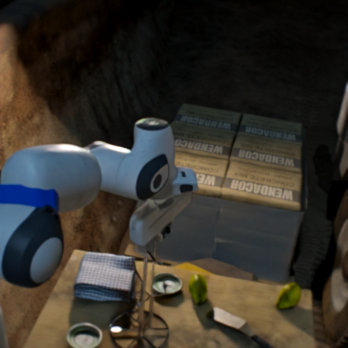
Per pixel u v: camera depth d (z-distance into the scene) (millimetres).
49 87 2691
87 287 1555
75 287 1552
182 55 5303
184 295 1629
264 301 1633
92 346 1402
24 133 2470
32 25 2410
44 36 2638
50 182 765
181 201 1282
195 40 5527
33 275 697
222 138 3084
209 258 2587
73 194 813
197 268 2513
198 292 1578
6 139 2248
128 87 4052
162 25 5483
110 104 3566
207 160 2834
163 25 5519
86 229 2805
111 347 1422
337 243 2683
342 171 2788
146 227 1189
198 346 1452
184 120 3257
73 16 3002
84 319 1503
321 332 2613
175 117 3303
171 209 1255
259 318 1566
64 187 790
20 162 760
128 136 3790
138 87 4243
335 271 2664
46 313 1507
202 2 6096
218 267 2533
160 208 1212
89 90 3270
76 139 2962
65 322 1485
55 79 2759
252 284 1699
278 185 2670
